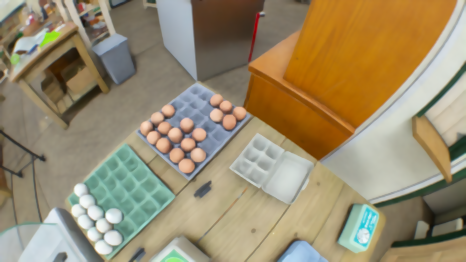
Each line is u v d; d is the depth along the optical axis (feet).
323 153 2.565
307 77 1.958
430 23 0.477
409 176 1.777
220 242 1.483
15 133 4.641
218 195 1.702
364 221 1.316
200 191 1.628
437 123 1.144
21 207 3.286
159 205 1.530
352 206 1.642
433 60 0.738
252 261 1.397
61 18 3.834
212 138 1.905
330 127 2.126
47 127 4.880
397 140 1.704
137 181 1.646
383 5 0.750
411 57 0.857
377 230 1.468
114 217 1.331
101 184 1.576
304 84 2.066
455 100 0.758
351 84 1.586
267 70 2.303
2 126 4.589
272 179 1.781
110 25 4.740
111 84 5.871
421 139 1.127
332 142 2.274
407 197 1.934
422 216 3.592
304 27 1.499
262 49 7.111
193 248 1.303
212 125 2.016
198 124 2.052
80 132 4.850
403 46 0.862
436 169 1.269
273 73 2.280
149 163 1.825
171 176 1.771
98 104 5.408
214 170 1.823
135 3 10.485
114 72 5.298
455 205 2.294
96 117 5.145
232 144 1.970
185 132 1.916
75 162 4.354
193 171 1.729
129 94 5.627
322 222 1.572
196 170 1.724
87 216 1.334
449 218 2.408
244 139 2.005
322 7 1.195
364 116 1.711
